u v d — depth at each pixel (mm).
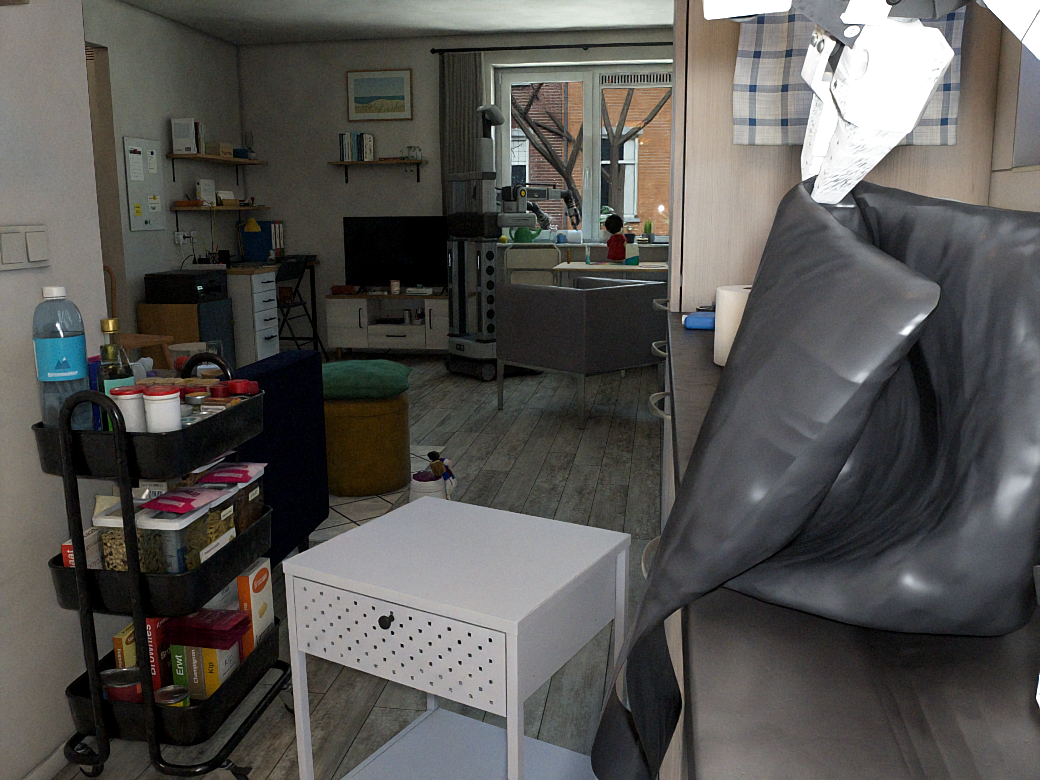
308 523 2790
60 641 1806
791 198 440
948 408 403
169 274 5575
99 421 1694
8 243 1615
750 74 1600
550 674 1410
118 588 1618
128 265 5562
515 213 5818
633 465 3982
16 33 1629
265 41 6765
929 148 1627
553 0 5543
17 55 1634
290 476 2640
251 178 7094
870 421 490
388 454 3555
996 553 364
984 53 1580
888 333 356
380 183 6943
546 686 2130
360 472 3519
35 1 1675
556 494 3583
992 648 399
